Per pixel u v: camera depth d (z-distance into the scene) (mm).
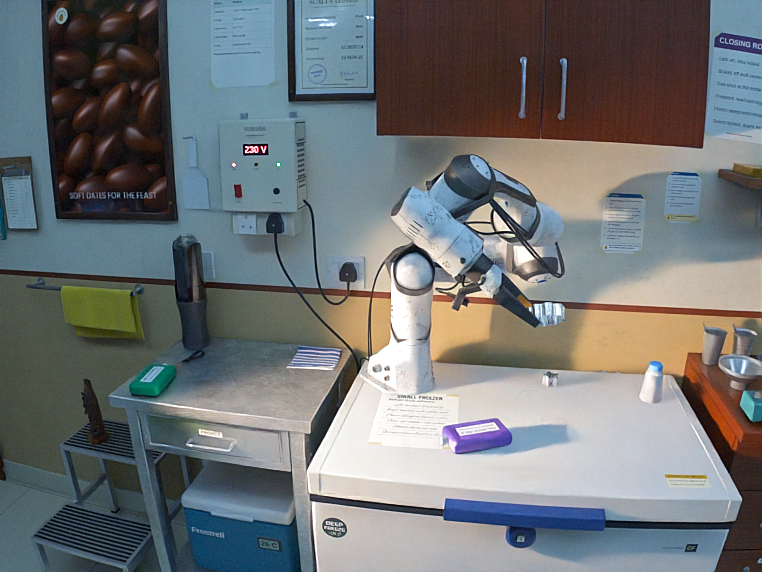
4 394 2293
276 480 1838
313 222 1761
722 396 1429
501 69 1340
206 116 1780
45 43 1781
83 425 2113
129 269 1986
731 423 1328
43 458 2354
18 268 2084
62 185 1933
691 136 1301
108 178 1892
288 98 1704
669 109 1293
